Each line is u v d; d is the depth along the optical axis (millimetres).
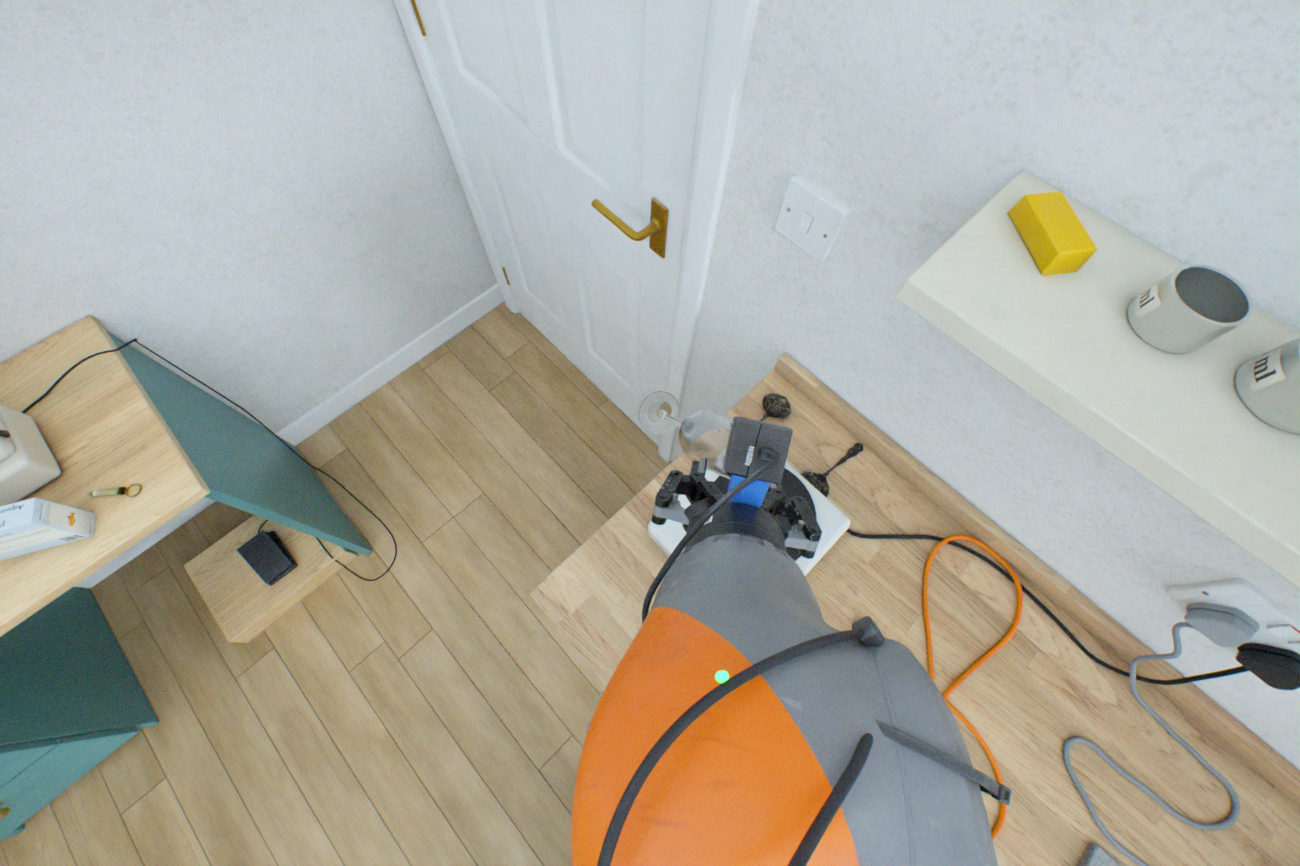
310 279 1437
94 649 1458
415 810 1393
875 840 176
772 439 369
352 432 1832
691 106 697
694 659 213
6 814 1188
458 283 1846
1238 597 558
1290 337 387
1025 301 396
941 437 748
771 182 677
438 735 1464
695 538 360
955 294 398
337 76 1152
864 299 688
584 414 1875
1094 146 411
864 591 772
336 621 1581
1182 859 648
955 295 398
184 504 970
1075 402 366
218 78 1013
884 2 453
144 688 1500
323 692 1503
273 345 1495
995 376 615
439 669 1532
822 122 569
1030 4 385
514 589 1627
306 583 1551
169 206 1098
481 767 1435
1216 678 661
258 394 1573
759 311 876
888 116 513
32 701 1215
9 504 849
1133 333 386
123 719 1376
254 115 1094
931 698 200
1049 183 449
